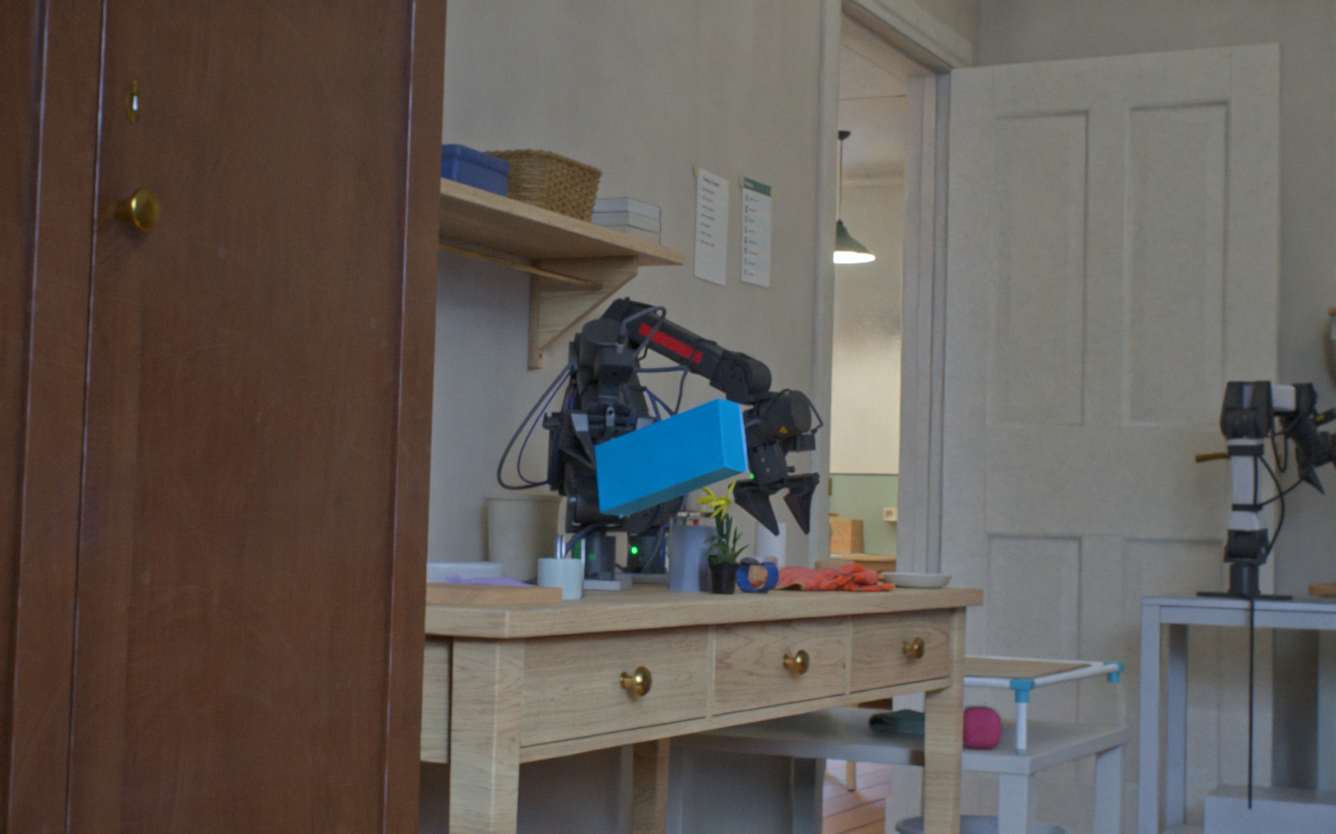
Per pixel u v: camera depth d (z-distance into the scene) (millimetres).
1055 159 5282
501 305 3363
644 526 3229
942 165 5464
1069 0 5584
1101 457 5171
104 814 1622
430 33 2047
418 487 2027
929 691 3470
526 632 2116
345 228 1930
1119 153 5201
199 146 1739
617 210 3339
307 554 1876
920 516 5414
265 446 1820
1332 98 5271
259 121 1813
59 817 1577
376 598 1976
